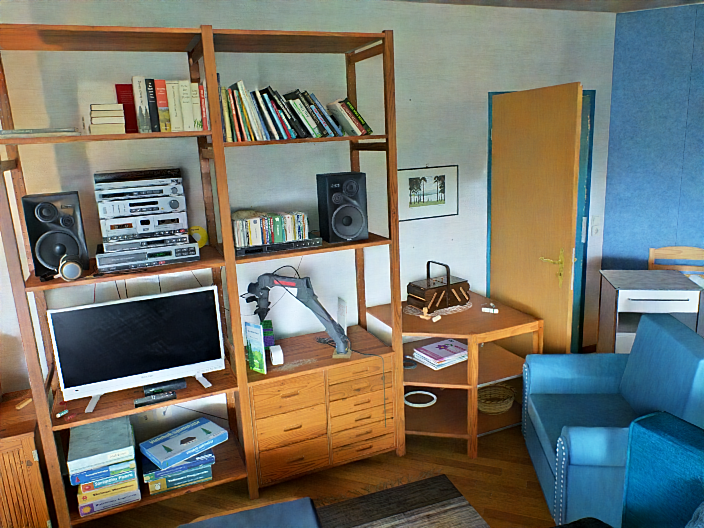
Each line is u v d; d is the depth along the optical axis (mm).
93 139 2200
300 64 3058
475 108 3551
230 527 2010
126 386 2582
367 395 2946
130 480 2548
